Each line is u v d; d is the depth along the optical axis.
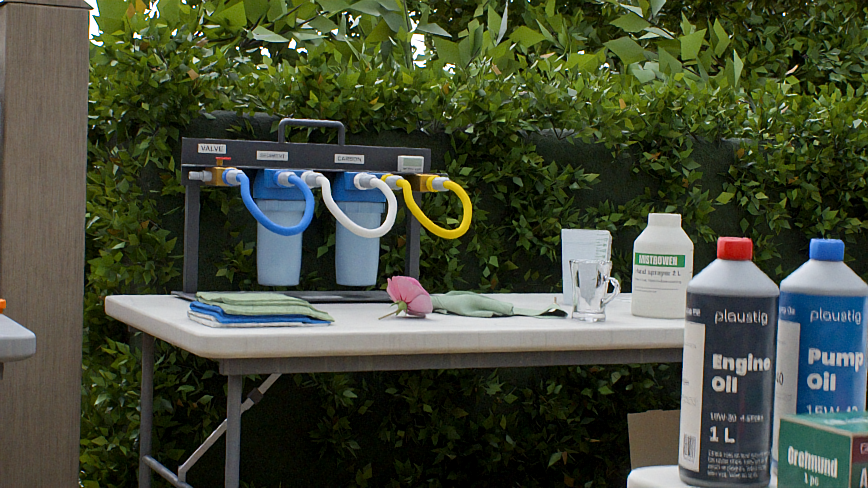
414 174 3.166
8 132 3.019
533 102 3.695
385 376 3.648
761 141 4.184
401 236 3.557
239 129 3.426
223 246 3.443
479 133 3.659
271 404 3.520
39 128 3.046
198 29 3.350
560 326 2.756
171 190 3.377
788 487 1.264
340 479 3.611
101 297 3.587
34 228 3.053
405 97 3.574
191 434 3.437
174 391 3.335
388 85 3.735
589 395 3.823
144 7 3.361
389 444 3.664
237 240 3.458
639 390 3.855
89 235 3.582
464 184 3.618
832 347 1.356
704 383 1.320
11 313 3.043
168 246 3.299
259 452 3.514
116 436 3.263
